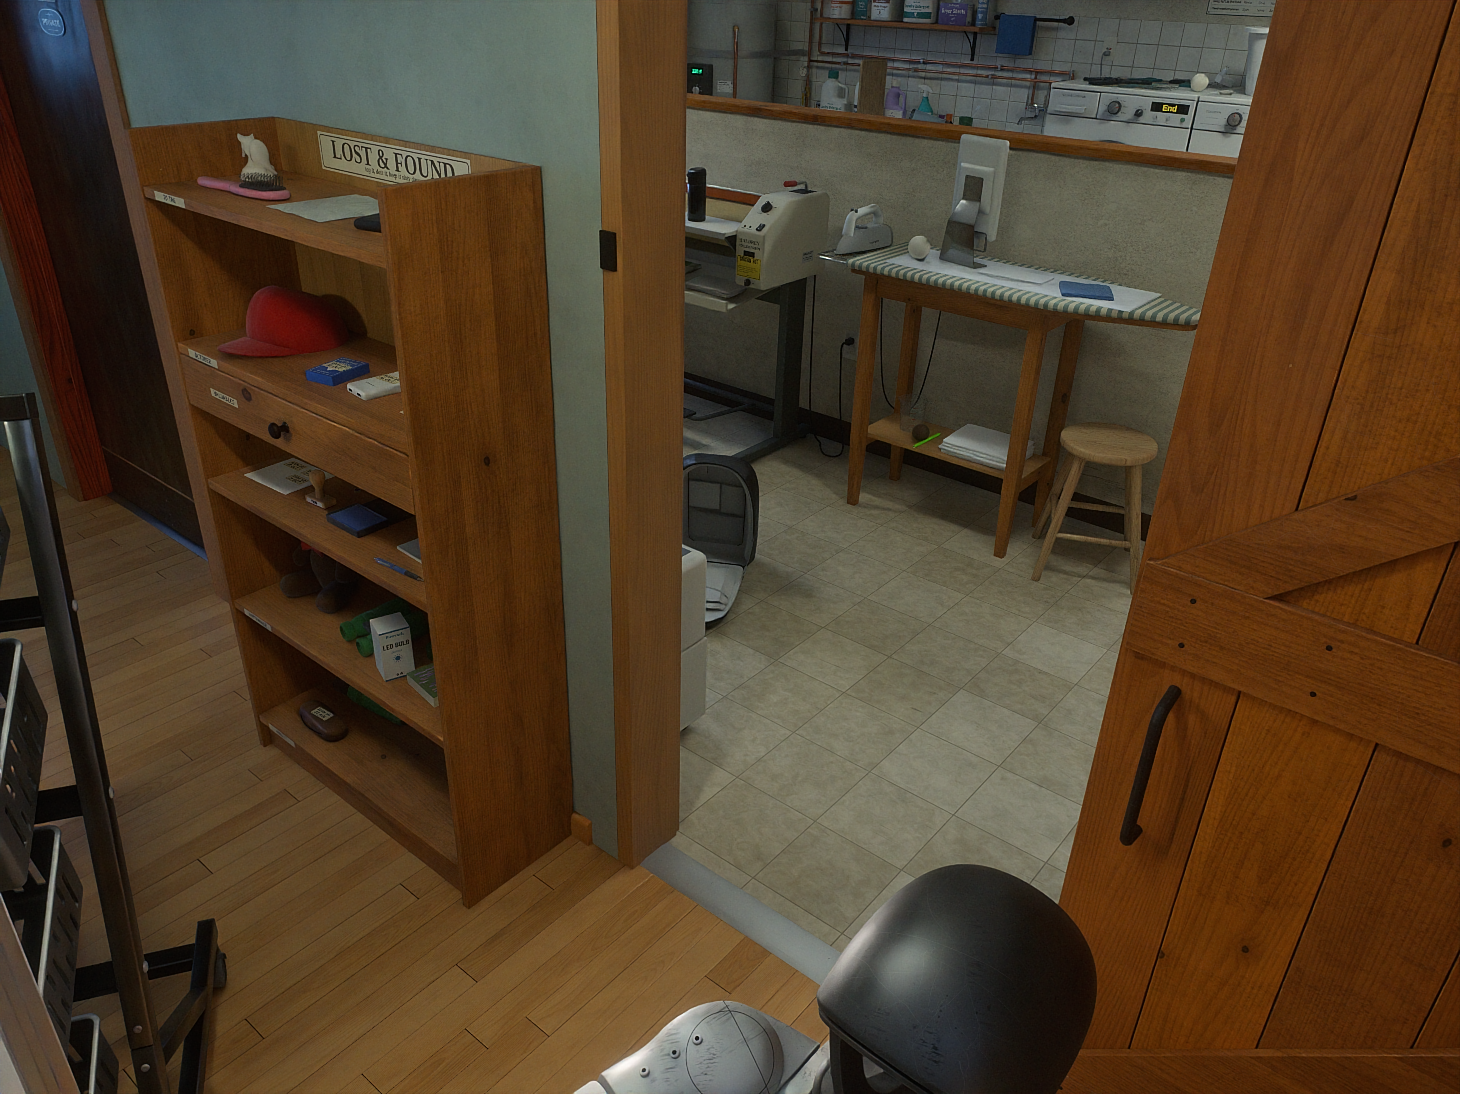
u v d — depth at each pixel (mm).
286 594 2408
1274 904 1302
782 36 6829
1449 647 1078
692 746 2671
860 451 3801
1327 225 1017
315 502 2175
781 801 2503
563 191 1717
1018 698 2889
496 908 2196
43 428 3770
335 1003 1986
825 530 3726
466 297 1692
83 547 3470
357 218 1724
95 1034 1473
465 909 2192
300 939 2112
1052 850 2388
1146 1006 1483
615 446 1853
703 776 2573
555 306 1826
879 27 6394
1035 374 3274
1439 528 1034
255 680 2536
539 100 1681
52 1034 842
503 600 1977
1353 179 991
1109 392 3621
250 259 2201
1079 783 2590
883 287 3514
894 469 4088
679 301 1824
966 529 3764
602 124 1615
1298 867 1265
